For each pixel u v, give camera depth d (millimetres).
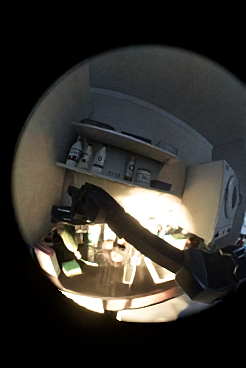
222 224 608
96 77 438
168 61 288
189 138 1112
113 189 754
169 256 94
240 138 790
